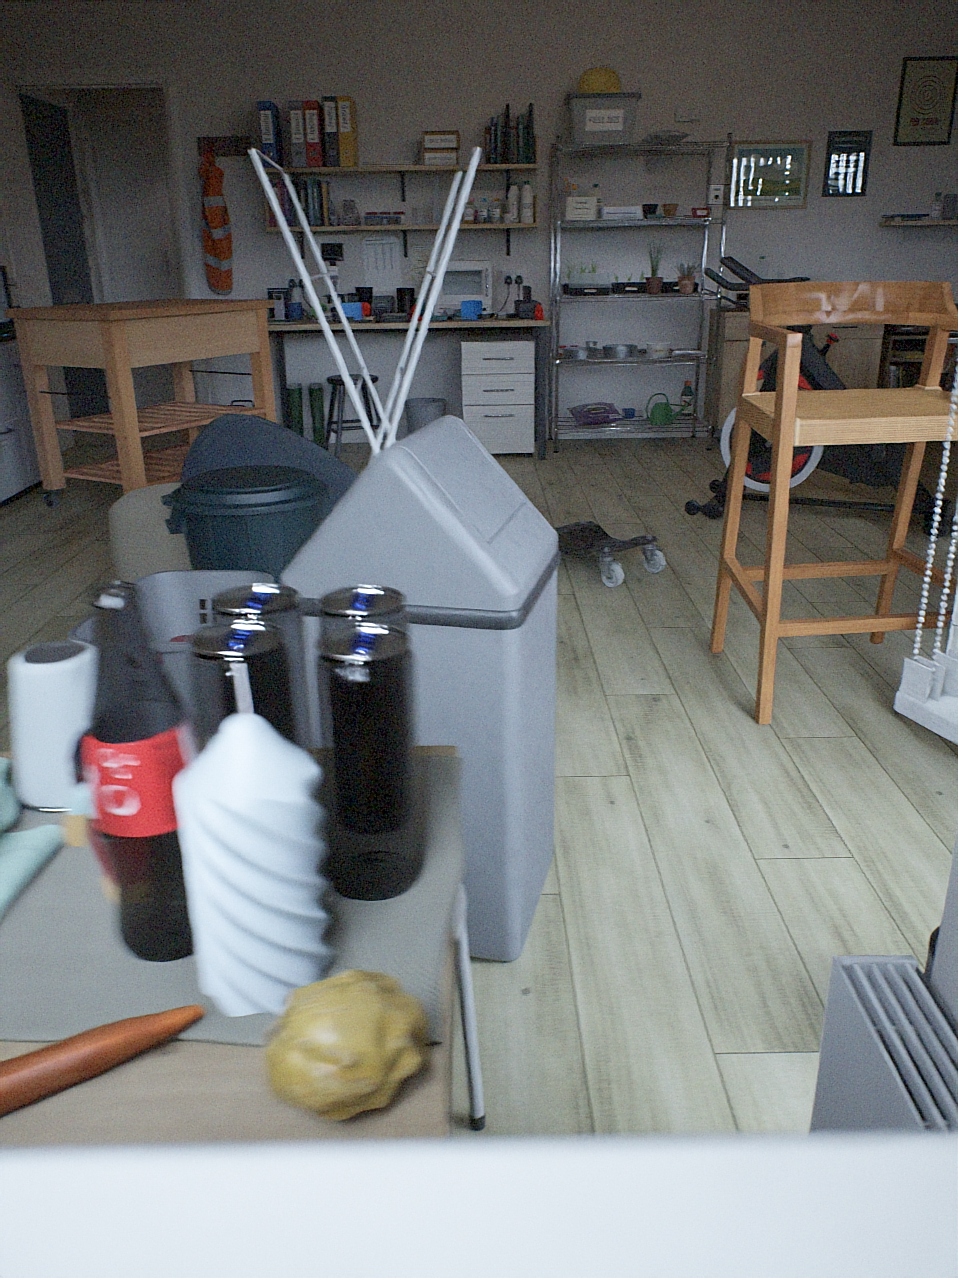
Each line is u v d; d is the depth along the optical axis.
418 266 5.949
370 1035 0.430
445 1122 0.456
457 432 1.639
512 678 1.482
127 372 4.263
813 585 3.523
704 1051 1.492
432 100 5.636
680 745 2.408
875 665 2.847
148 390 7.626
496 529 1.513
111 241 7.247
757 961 1.678
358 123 5.674
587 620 3.226
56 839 0.661
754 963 1.673
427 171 5.657
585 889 1.873
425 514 1.417
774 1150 0.103
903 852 1.971
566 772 2.292
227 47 5.533
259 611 0.623
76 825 0.580
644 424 6.279
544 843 1.833
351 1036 0.426
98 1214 0.097
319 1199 0.098
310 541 1.486
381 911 0.598
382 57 5.558
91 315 4.157
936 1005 0.790
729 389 5.811
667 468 5.420
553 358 6.104
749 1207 0.097
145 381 7.600
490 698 1.496
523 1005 1.588
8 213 5.431
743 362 2.570
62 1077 0.466
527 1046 1.507
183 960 0.559
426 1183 0.100
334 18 5.488
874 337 5.715
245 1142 0.447
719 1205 0.097
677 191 5.816
